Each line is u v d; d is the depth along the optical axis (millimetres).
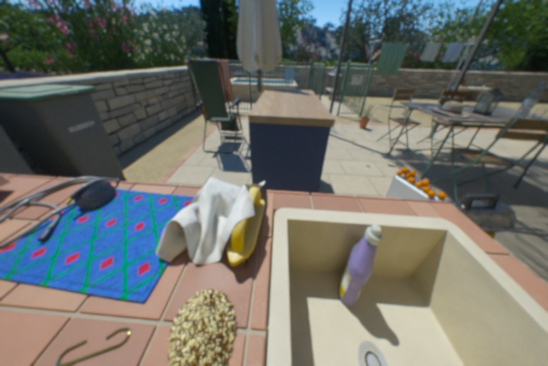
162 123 3473
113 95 2436
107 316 257
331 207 453
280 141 1108
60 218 395
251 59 1956
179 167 2348
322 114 1085
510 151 3057
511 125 1416
